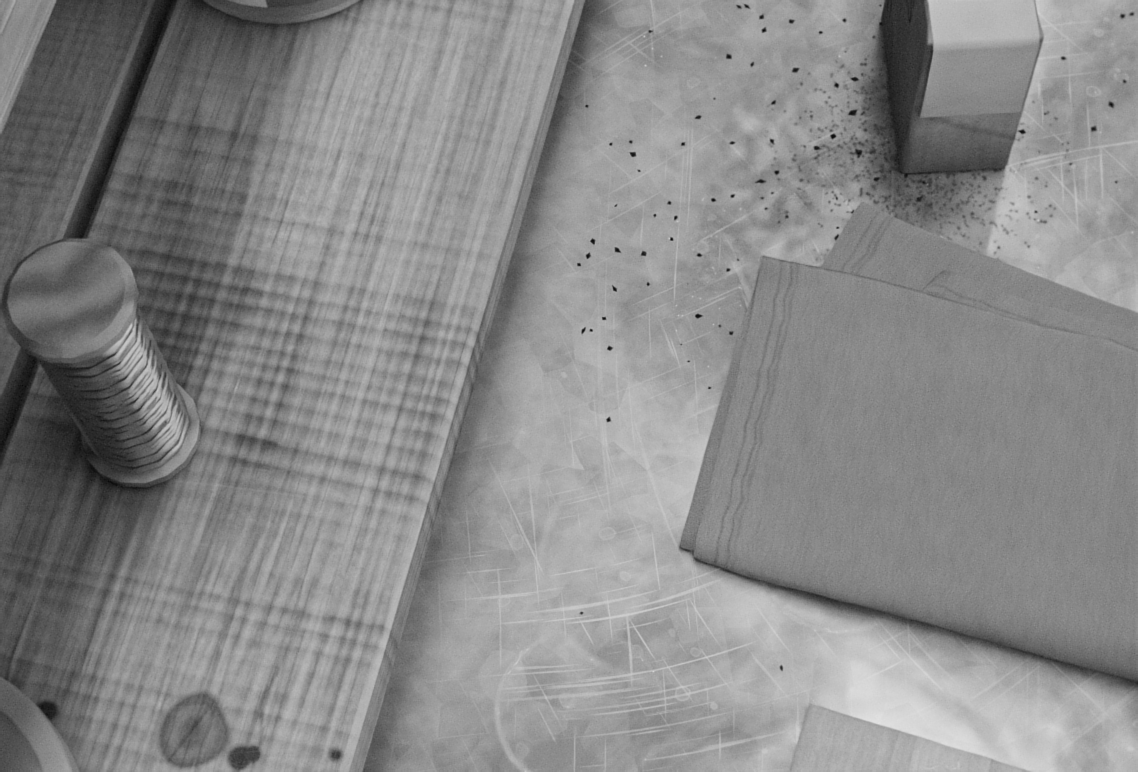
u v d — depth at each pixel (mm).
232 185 620
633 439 1048
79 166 624
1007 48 993
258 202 617
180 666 561
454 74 632
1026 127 1110
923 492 1010
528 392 1061
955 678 992
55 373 524
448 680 1002
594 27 1146
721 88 1128
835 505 1011
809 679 995
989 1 999
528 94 628
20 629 567
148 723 555
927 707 987
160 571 572
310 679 558
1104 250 1079
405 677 1004
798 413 1035
